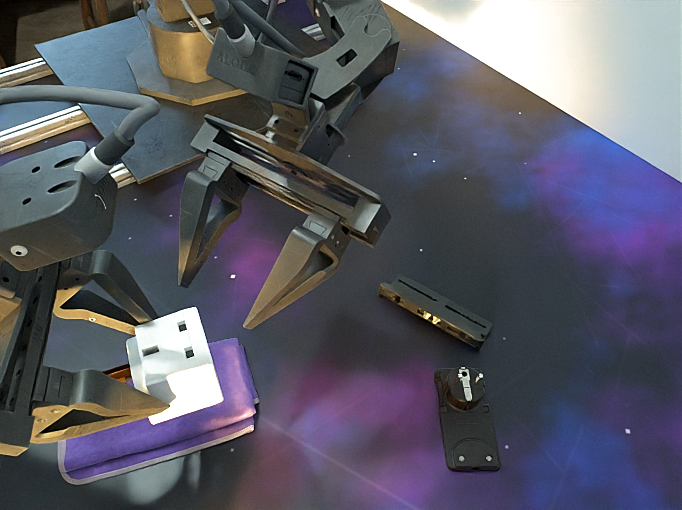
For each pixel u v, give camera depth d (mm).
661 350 549
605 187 705
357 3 363
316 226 331
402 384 513
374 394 505
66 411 265
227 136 384
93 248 223
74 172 219
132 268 588
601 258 626
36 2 2378
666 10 635
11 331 245
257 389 503
